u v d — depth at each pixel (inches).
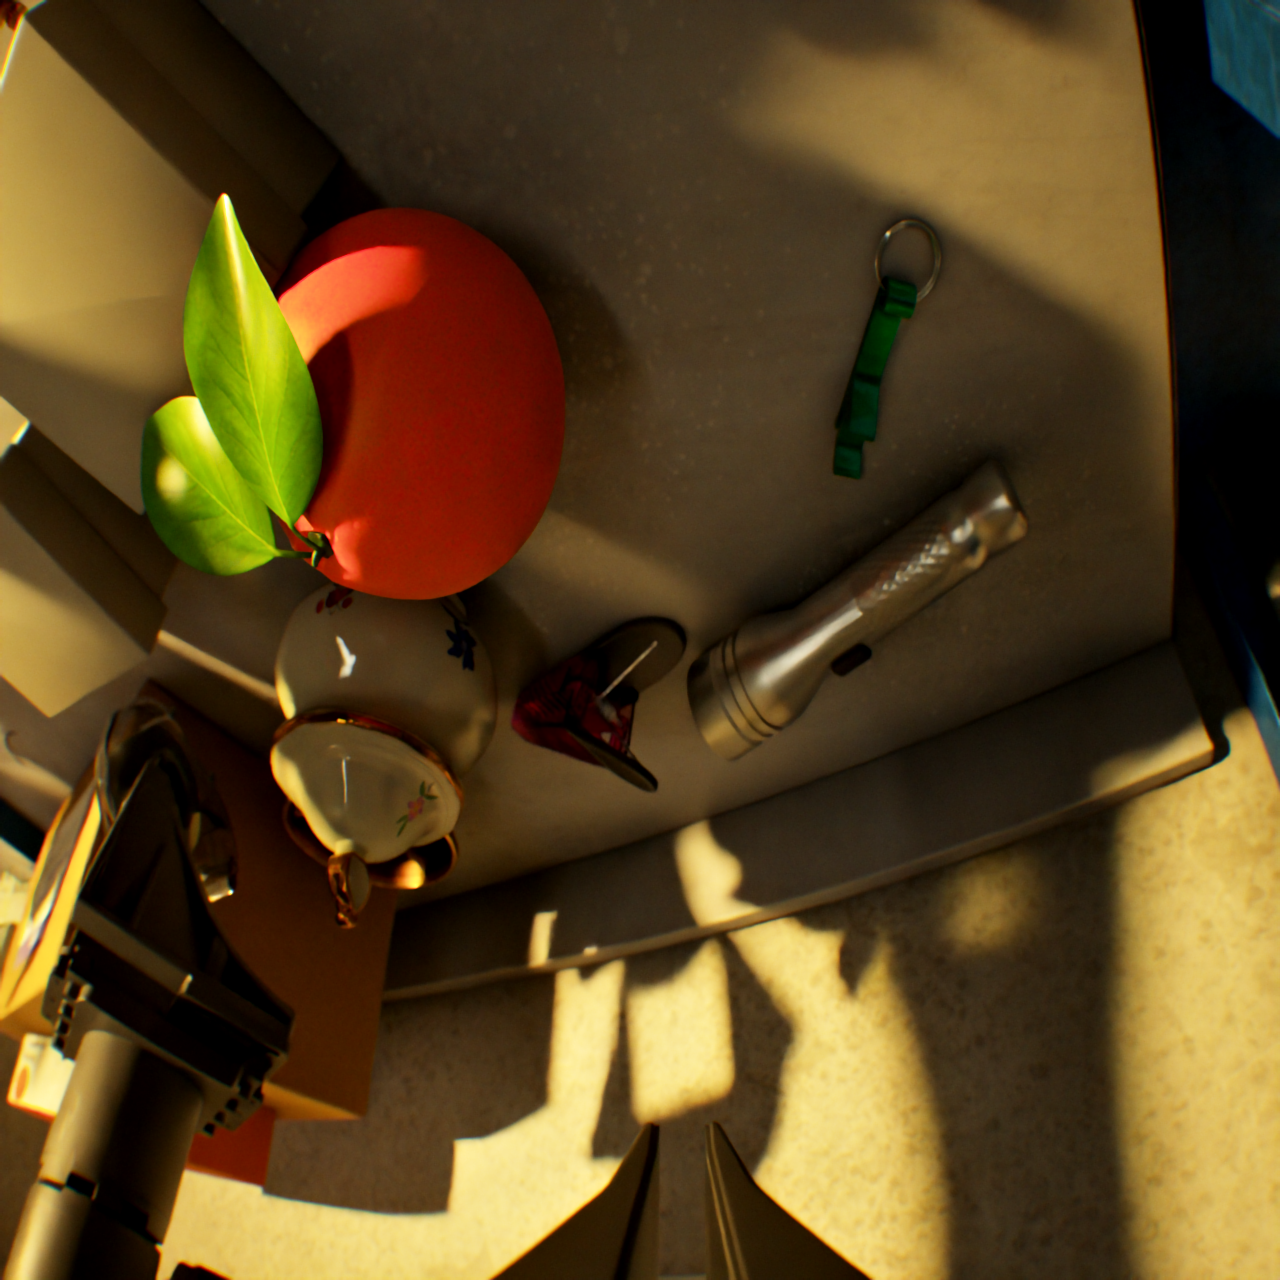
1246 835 12.09
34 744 17.95
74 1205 7.50
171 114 5.98
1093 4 6.78
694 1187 15.13
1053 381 10.28
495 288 7.37
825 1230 13.26
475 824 19.37
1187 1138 10.40
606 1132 16.91
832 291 9.59
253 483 6.97
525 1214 16.85
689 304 9.80
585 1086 17.84
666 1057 17.10
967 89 7.67
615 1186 4.03
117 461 8.20
